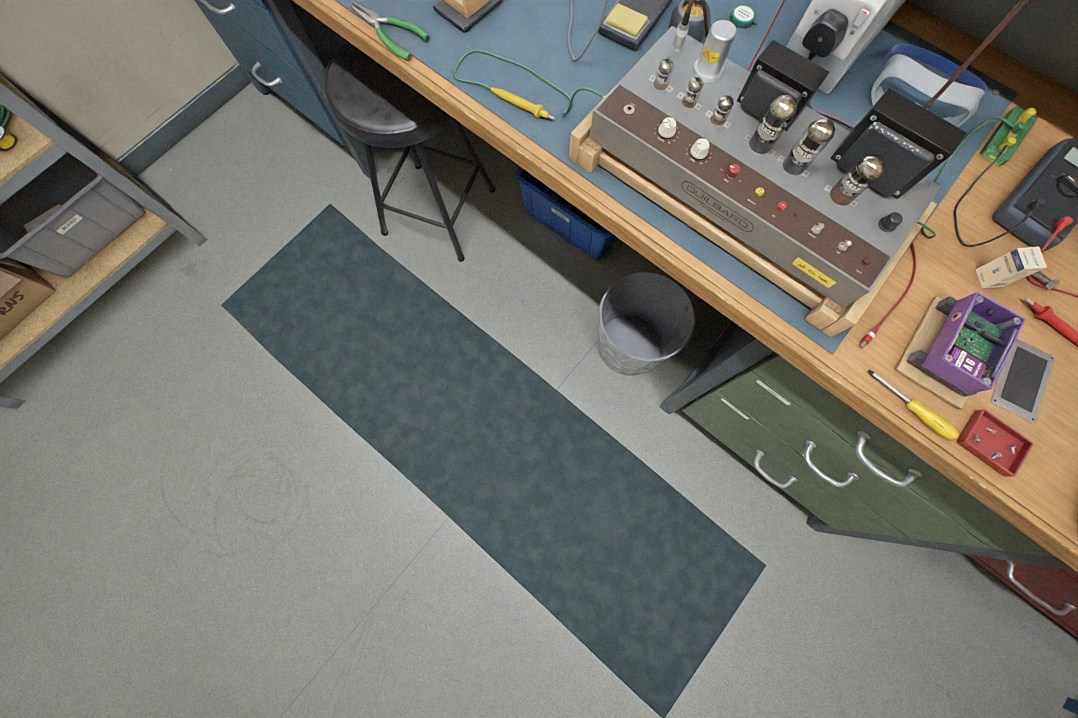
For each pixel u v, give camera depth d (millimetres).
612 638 1431
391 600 1465
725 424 1286
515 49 885
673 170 708
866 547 1499
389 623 1449
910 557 1491
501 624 1447
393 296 1720
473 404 1617
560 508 1528
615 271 1748
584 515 1522
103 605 1465
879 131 609
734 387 1074
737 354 972
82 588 1478
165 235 1652
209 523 1526
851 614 1450
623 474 1555
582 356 1665
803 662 1417
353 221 1807
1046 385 716
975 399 713
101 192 1480
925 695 1393
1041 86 861
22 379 1652
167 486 1557
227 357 1669
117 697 1401
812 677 1406
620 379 1643
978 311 709
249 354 1672
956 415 707
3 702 1399
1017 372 720
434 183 1428
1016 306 751
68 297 1559
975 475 685
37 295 1528
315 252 1768
